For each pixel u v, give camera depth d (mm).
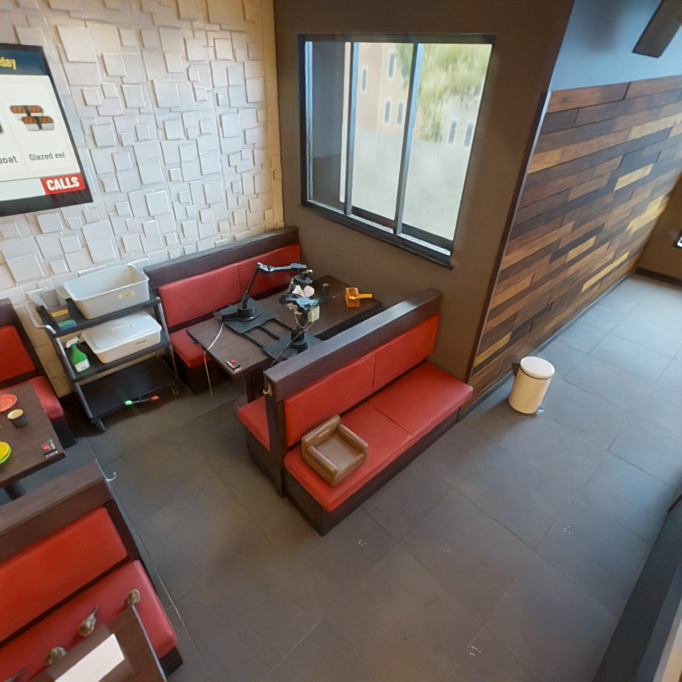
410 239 3180
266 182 3892
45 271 3003
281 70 3466
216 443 3227
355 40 2881
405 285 3318
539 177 2485
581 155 2783
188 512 2746
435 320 3112
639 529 2738
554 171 2593
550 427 3451
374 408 2941
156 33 2839
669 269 5625
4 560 1589
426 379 3208
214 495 2854
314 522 2630
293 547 2573
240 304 3296
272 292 4262
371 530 2676
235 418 3449
